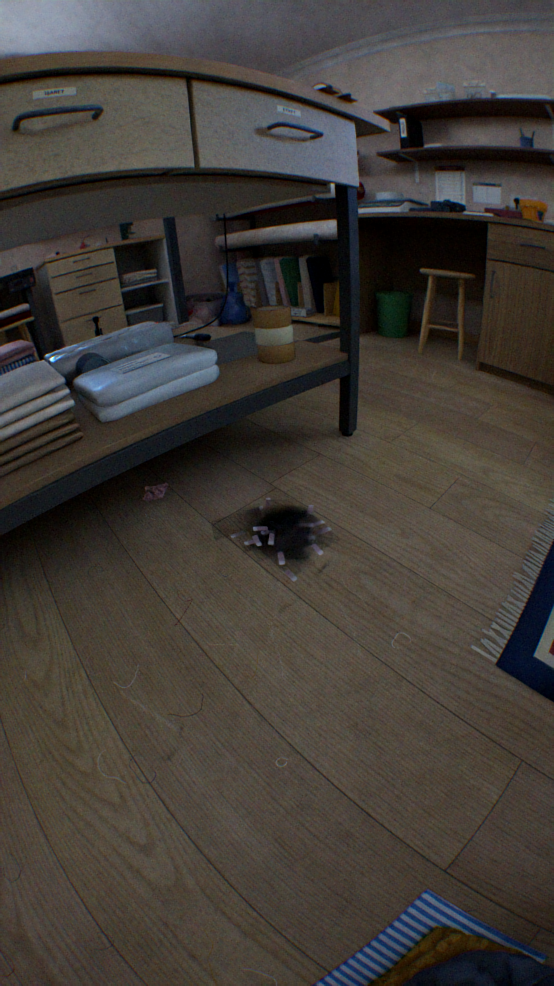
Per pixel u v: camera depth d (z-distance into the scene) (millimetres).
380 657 511
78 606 627
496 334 1355
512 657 460
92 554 743
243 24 991
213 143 396
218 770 389
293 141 468
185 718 453
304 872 267
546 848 211
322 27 978
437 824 291
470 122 1139
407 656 505
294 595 628
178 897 238
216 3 769
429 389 1349
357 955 159
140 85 276
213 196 643
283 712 456
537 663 439
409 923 184
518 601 548
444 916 180
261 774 382
